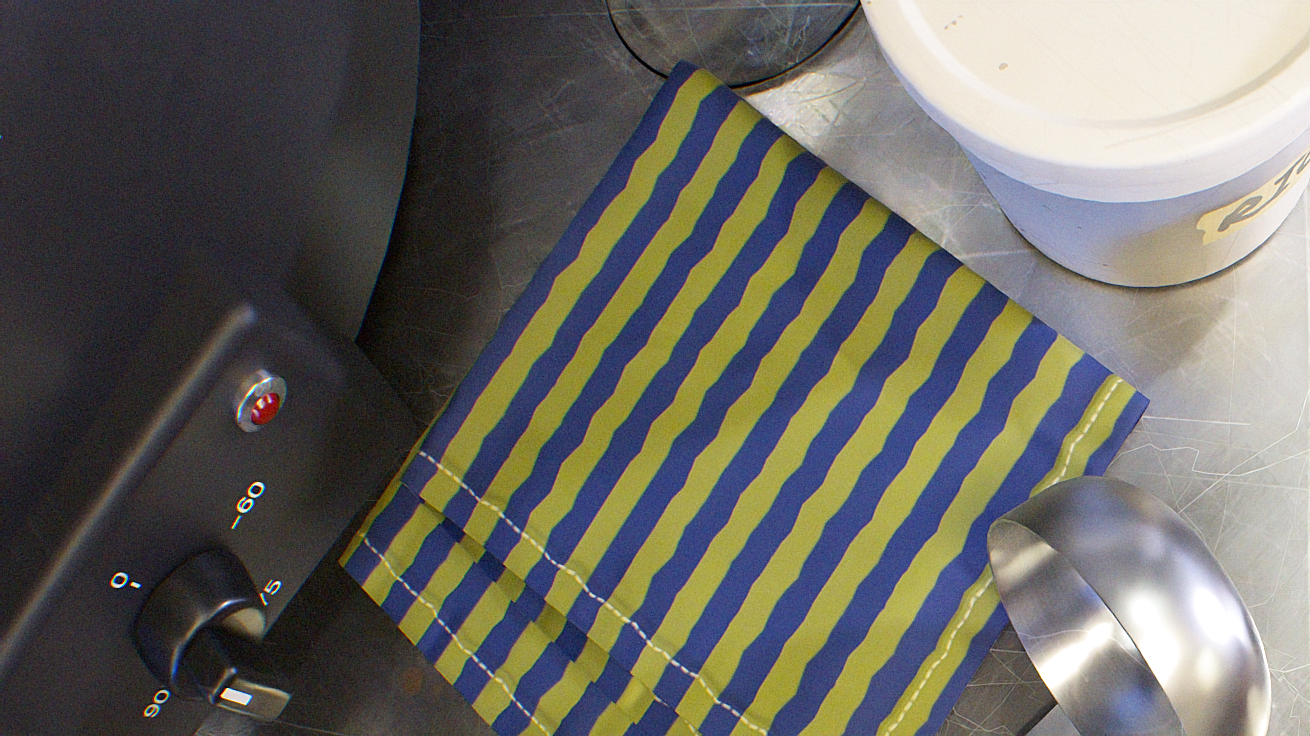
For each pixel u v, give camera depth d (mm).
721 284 447
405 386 450
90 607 329
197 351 322
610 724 432
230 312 323
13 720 325
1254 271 451
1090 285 451
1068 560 364
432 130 462
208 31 308
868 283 445
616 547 437
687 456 440
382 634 439
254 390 334
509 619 436
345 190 390
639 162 449
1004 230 453
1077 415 439
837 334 445
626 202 449
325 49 364
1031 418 439
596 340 446
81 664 337
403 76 416
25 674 320
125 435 319
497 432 441
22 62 250
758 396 442
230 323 323
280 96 346
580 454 441
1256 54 350
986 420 440
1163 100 349
